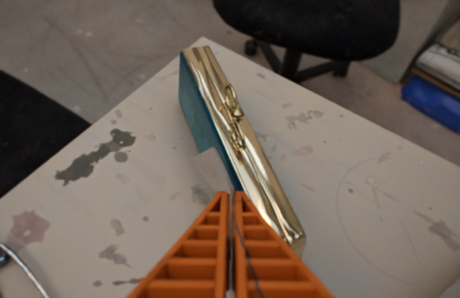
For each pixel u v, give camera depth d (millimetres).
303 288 87
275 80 318
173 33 1485
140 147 267
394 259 230
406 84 1342
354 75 1409
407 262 229
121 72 1335
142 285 88
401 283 221
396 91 1372
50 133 571
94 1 1578
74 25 1474
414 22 1207
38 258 216
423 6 1159
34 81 1281
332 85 1368
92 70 1331
